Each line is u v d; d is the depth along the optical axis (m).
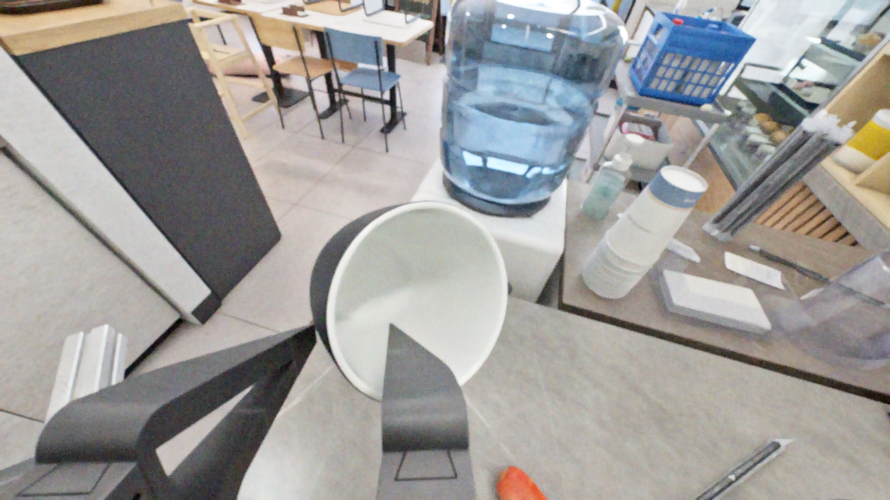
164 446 1.079
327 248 0.130
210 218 1.298
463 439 0.067
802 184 1.077
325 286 0.109
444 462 0.064
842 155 0.972
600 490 0.359
